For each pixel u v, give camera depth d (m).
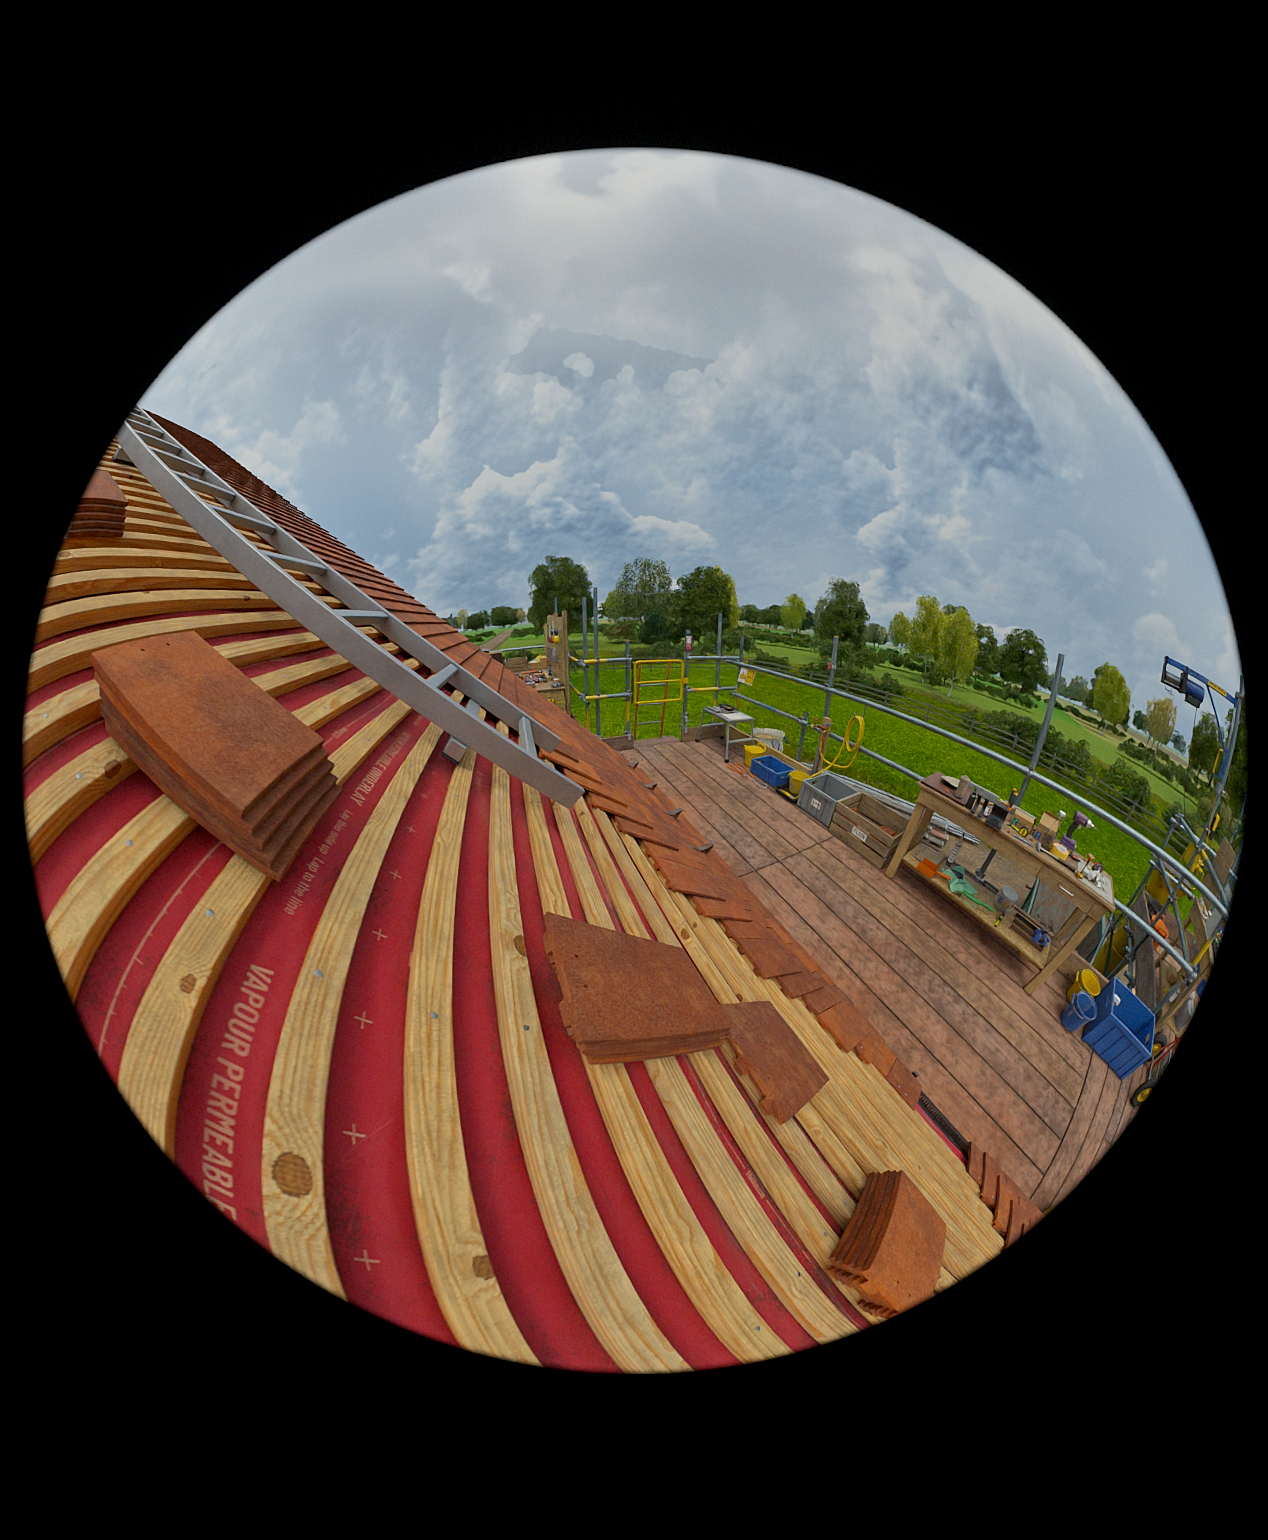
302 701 0.370
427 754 0.563
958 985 1.010
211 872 0.115
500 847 0.513
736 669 28.644
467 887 0.414
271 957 0.125
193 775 0.100
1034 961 0.743
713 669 27.828
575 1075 0.246
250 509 0.346
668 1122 0.235
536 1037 0.246
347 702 0.452
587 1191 0.109
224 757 0.133
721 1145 0.201
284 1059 0.070
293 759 0.210
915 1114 0.355
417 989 0.204
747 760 3.767
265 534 0.418
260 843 0.147
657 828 1.304
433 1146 0.091
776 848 2.407
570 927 0.355
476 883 0.436
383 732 0.489
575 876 0.651
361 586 0.936
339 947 0.175
